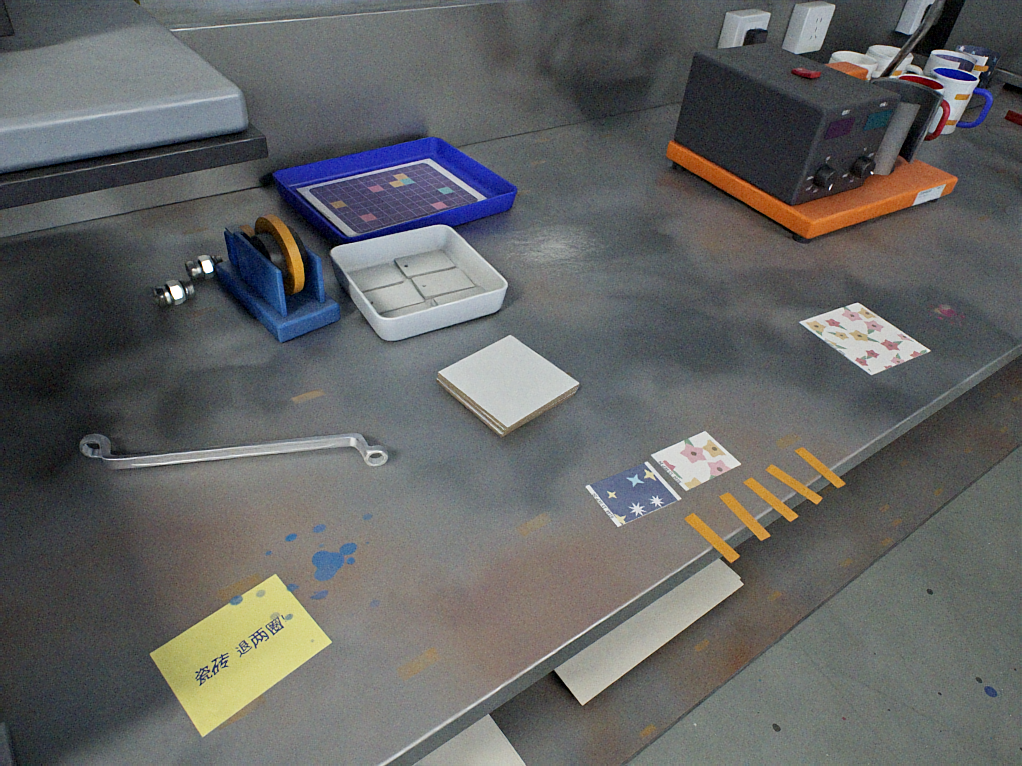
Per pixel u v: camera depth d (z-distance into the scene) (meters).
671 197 1.028
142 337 0.694
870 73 1.298
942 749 1.264
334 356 0.697
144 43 0.569
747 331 0.789
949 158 1.238
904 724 1.292
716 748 1.231
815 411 0.696
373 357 0.701
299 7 0.931
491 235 0.901
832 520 1.407
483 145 1.111
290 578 0.508
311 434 0.615
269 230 0.688
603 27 1.131
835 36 1.506
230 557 0.517
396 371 0.688
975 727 1.300
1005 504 1.730
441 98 1.032
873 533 1.391
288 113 0.913
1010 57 1.528
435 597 0.506
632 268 0.870
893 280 0.902
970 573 1.563
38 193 0.466
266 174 0.942
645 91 1.268
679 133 1.067
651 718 1.079
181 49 0.565
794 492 0.613
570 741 1.044
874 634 1.427
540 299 0.802
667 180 1.071
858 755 1.243
